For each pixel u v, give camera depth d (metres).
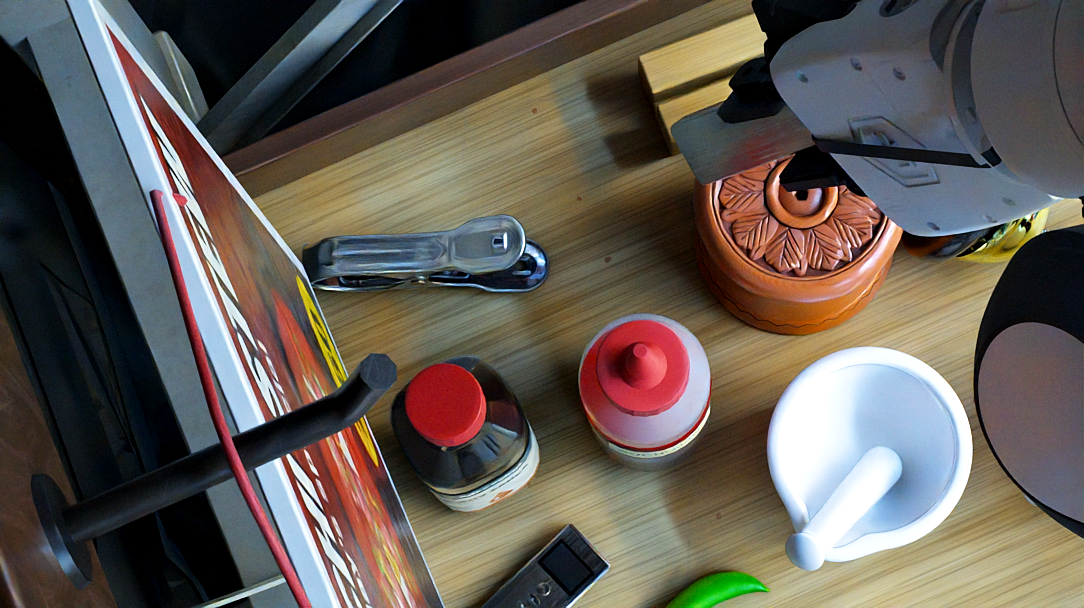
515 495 1.295
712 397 1.297
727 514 1.286
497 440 1.175
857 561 1.277
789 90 0.980
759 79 1.032
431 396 1.120
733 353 1.301
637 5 1.288
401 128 1.322
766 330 1.299
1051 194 0.896
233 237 0.687
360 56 2.240
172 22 2.258
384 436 1.305
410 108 1.295
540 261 1.314
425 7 2.245
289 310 0.768
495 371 1.185
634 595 1.282
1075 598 1.266
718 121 1.093
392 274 1.280
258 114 1.392
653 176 1.321
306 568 0.557
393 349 1.313
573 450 1.297
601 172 1.323
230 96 1.342
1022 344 0.763
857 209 1.210
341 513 0.657
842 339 1.298
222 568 1.462
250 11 2.255
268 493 0.561
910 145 0.955
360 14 1.307
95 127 1.184
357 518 0.696
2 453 0.500
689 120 1.105
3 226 1.193
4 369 0.537
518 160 1.327
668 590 1.281
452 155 1.330
